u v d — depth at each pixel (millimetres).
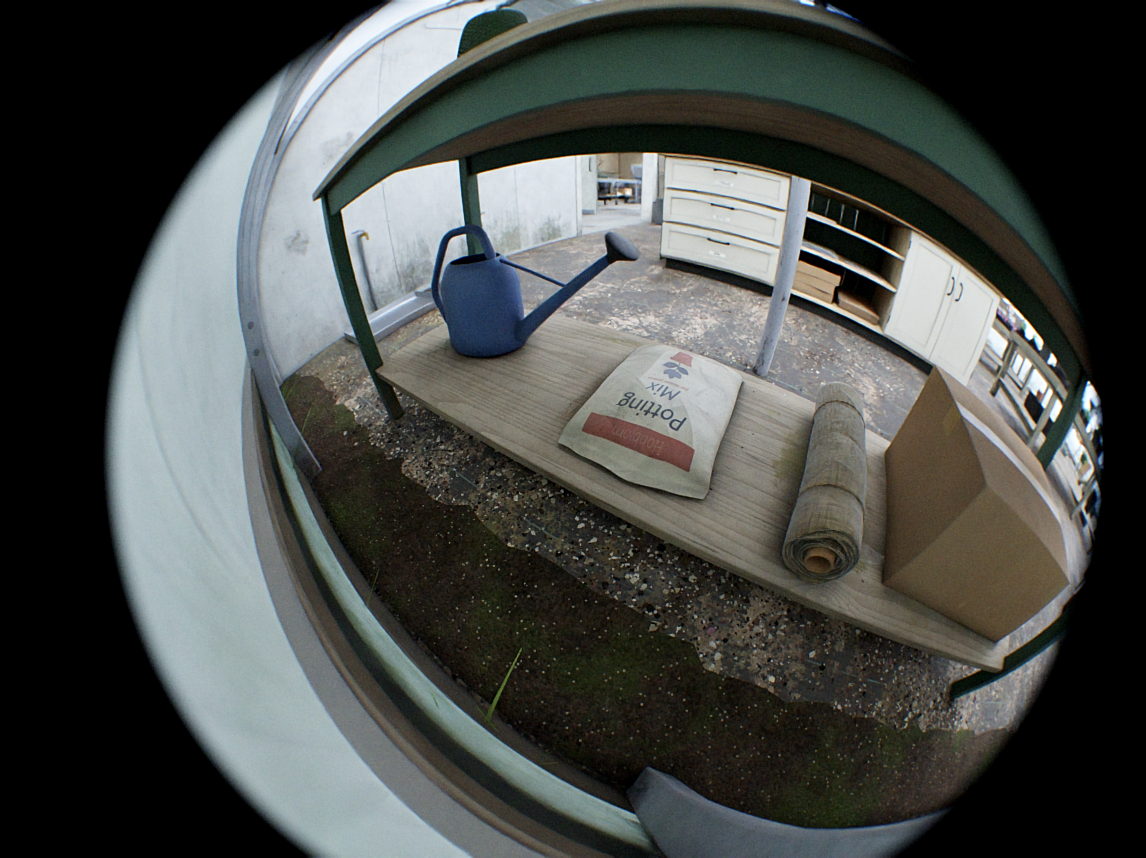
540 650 503
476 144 500
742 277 1830
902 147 57
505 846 59
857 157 232
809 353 1275
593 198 4728
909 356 1374
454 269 644
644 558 641
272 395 542
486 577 599
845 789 211
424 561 610
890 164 177
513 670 472
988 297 648
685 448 498
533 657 492
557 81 131
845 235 1527
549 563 632
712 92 105
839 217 1460
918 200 225
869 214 1250
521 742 334
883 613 326
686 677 466
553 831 97
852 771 240
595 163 4173
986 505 179
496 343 763
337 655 126
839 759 276
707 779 317
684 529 460
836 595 365
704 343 1260
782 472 531
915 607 315
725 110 254
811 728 350
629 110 328
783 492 501
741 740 364
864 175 274
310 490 658
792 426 616
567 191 2569
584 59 108
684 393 559
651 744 378
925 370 1329
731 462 548
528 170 2058
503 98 156
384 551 615
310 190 779
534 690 448
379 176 285
